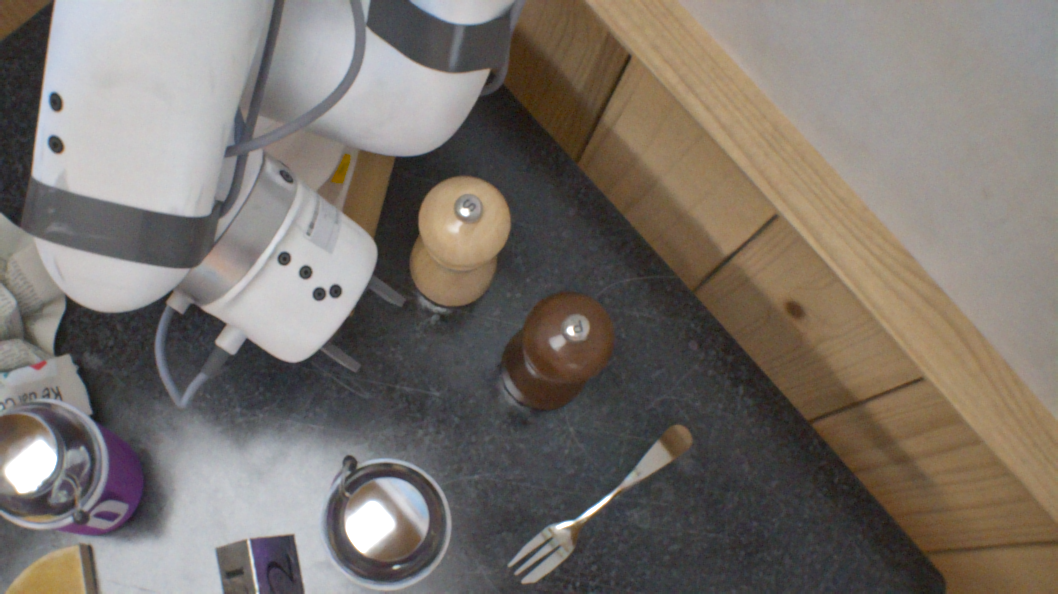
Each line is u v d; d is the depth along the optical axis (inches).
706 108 33.74
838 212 33.42
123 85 22.85
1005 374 32.89
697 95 33.79
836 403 42.17
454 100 28.78
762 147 33.63
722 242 40.85
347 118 29.21
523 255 39.88
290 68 28.86
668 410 39.28
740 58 33.63
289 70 28.88
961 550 42.22
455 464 38.86
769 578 38.59
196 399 38.94
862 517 38.94
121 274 24.90
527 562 38.23
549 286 39.75
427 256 37.43
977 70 26.00
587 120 43.08
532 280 39.77
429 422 39.03
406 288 39.62
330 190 37.90
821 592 38.56
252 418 38.90
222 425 38.84
